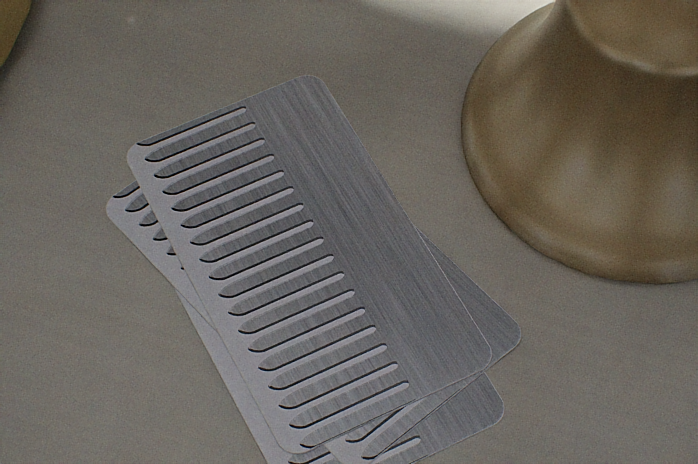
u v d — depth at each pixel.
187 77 0.416
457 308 0.381
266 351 0.375
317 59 0.419
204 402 0.370
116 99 0.413
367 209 0.395
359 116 0.410
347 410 0.368
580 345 0.377
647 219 0.378
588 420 0.368
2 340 0.379
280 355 0.375
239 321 0.379
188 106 0.412
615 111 0.364
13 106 0.412
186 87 0.415
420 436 0.365
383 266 0.387
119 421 0.368
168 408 0.370
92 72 0.417
